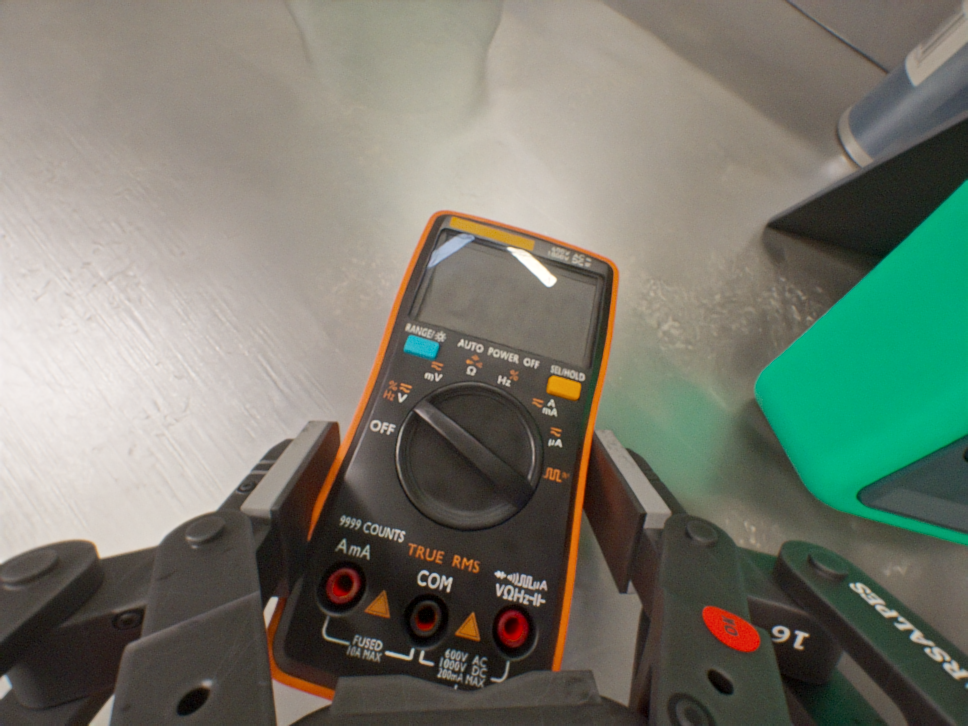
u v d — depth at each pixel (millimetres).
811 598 62
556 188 172
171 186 144
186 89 161
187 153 150
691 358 150
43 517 103
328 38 185
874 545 133
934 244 98
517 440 100
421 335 106
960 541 111
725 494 132
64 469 107
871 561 131
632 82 208
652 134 195
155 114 154
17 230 129
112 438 111
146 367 120
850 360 108
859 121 206
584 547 119
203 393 119
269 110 164
